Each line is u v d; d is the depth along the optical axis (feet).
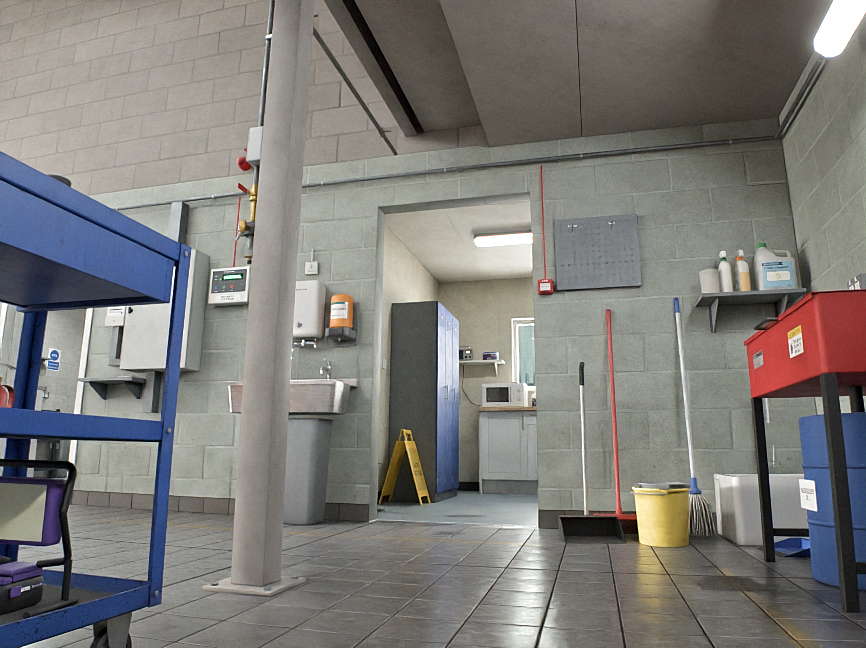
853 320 5.606
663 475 11.060
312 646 4.357
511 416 20.980
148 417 14.141
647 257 11.962
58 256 3.214
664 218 12.032
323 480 12.123
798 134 10.807
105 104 16.661
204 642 4.373
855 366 5.521
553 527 11.342
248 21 15.923
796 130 10.894
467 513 14.201
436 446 17.336
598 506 11.240
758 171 11.744
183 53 16.286
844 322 5.623
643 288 11.856
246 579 6.135
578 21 9.306
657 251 11.936
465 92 12.264
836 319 5.647
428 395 17.697
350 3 10.250
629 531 10.326
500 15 9.209
